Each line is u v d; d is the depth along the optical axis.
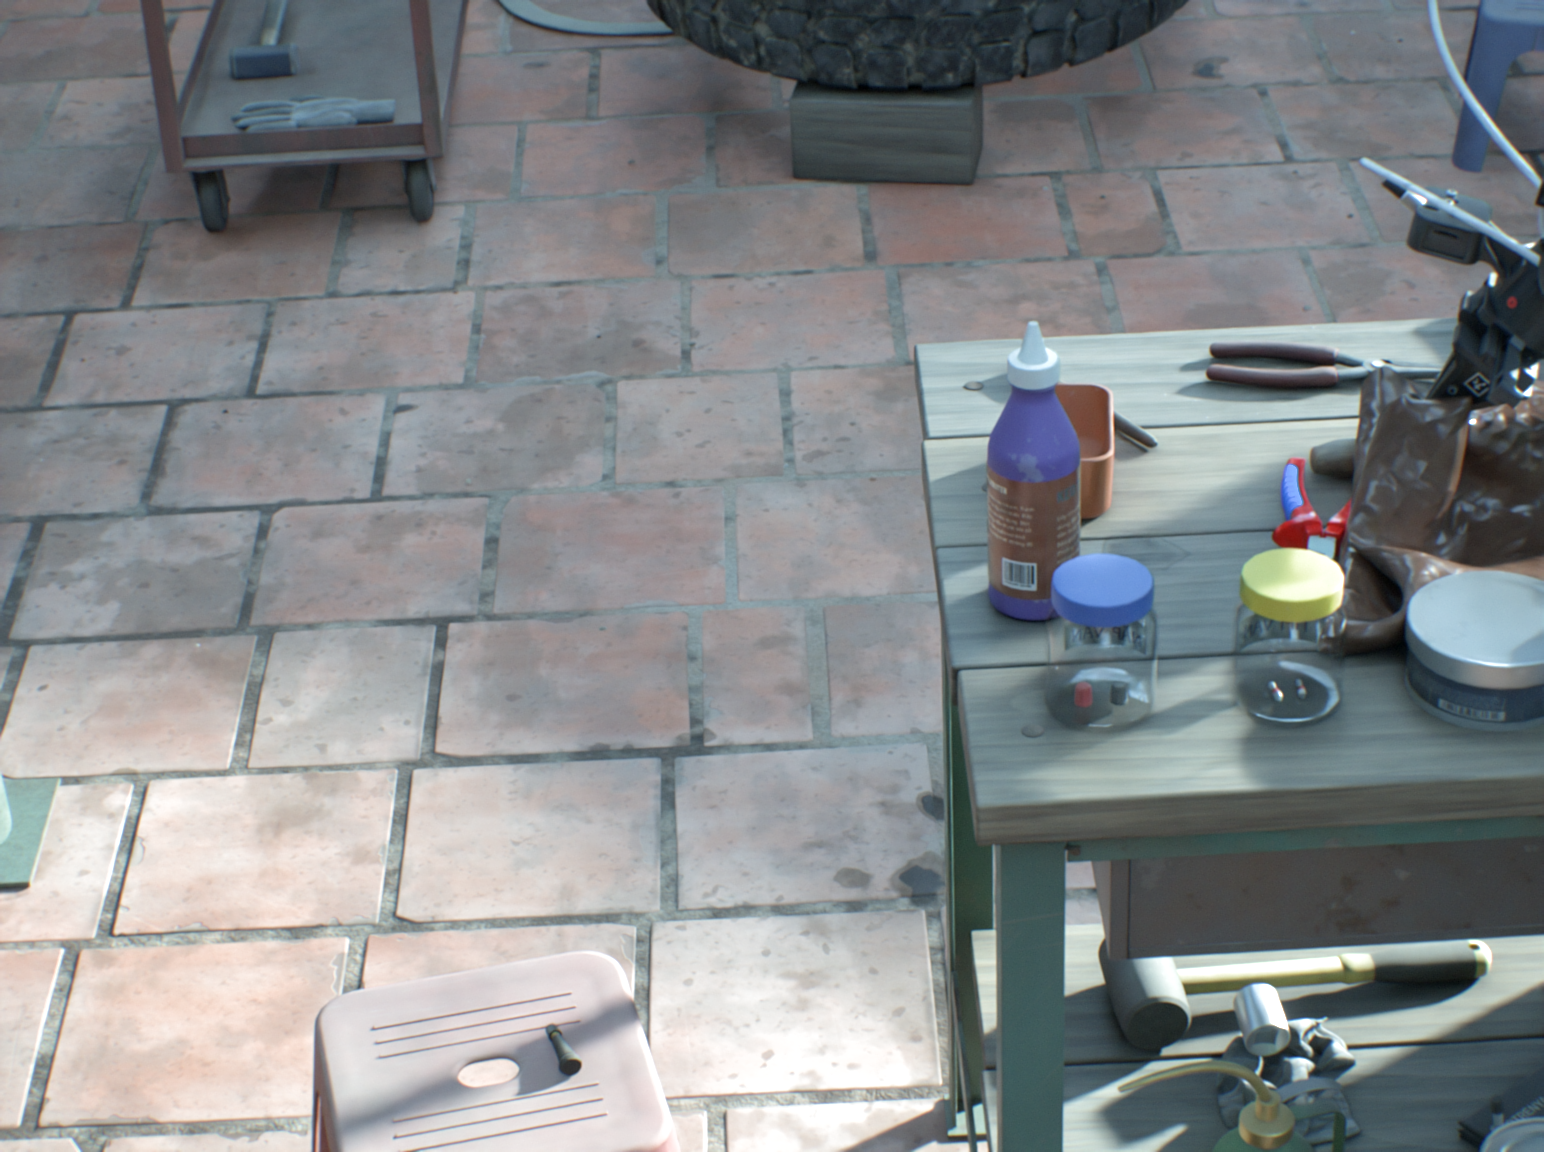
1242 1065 2.424
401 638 3.422
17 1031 2.871
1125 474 2.183
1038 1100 2.004
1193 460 2.195
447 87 4.319
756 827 3.096
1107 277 4.105
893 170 4.367
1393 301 4.008
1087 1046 2.487
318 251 4.274
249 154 4.235
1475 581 1.953
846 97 4.335
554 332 4.034
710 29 4.390
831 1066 2.784
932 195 4.340
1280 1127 2.230
